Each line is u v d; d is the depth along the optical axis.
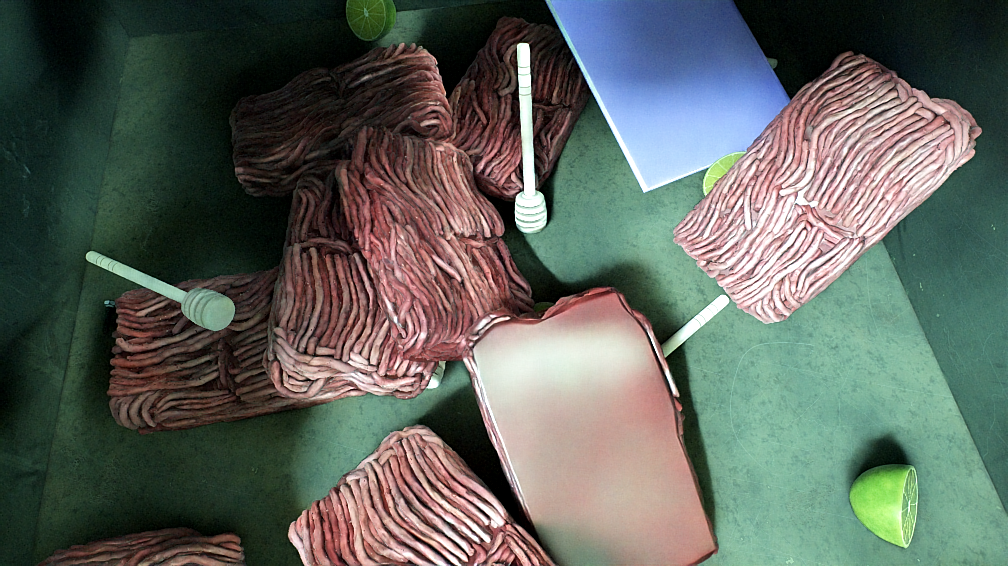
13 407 0.448
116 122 0.623
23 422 0.456
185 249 0.558
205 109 0.629
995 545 0.444
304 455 0.477
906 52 0.498
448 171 0.512
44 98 0.522
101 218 0.573
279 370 0.413
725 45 0.610
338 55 0.660
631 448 0.411
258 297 0.496
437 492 0.398
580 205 0.574
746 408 0.489
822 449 0.475
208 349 0.484
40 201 0.502
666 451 0.414
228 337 0.487
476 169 0.556
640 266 0.545
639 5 0.610
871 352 0.508
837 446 0.475
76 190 0.551
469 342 0.404
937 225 0.487
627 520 0.407
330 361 0.415
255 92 0.638
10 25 0.491
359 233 0.449
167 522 0.457
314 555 0.384
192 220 0.571
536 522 0.399
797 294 0.472
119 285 0.543
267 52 0.663
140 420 0.459
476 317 0.438
